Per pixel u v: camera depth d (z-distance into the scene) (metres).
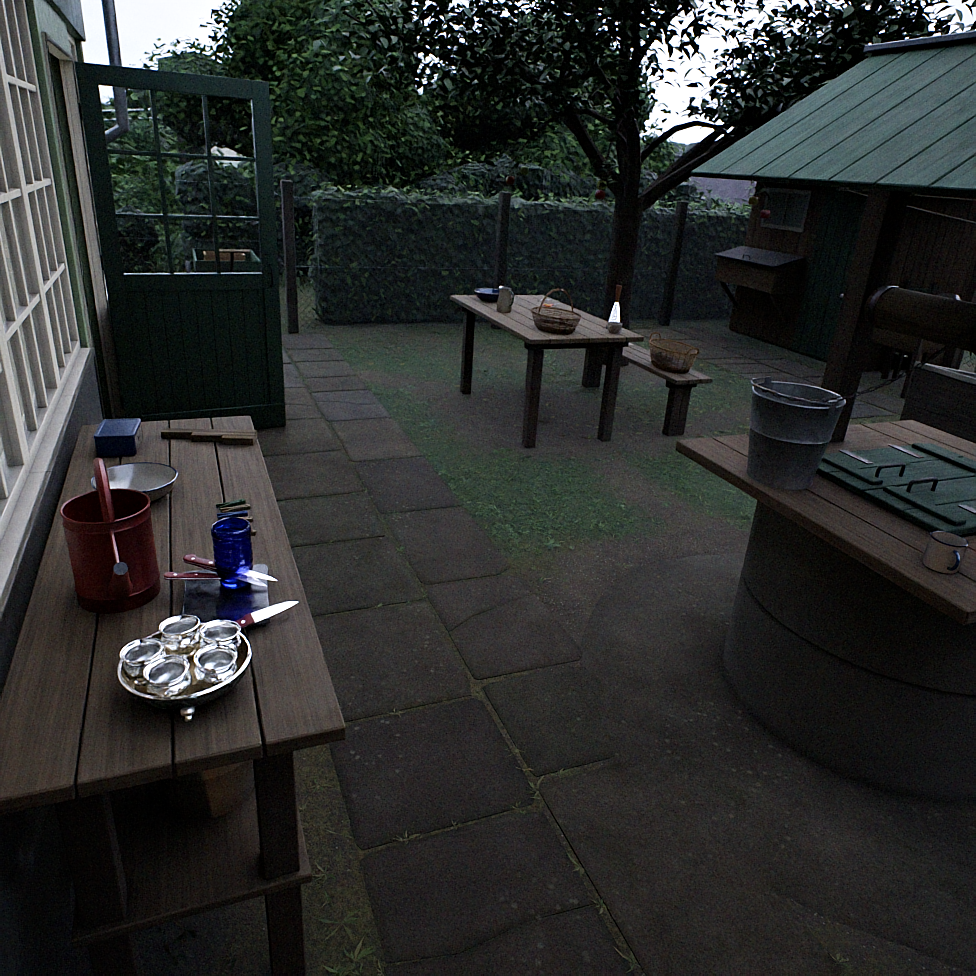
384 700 2.527
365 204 7.567
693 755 2.376
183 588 1.628
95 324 4.238
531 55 5.926
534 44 6.035
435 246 8.001
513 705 2.542
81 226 4.027
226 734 1.234
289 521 3.692
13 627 1.559
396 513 3.858
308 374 6.116
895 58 2.326
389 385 5.986
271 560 1.762
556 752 2.353
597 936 1.797
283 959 1.589
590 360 6.194
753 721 2.543
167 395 4.501
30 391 2.202
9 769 1.138
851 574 2.149
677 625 3.055
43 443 2.255
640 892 1.912
